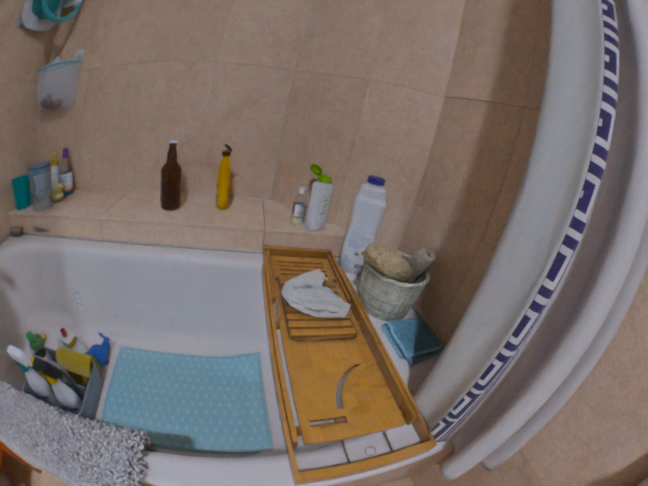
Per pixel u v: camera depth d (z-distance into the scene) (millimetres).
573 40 133
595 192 173
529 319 246
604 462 148
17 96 302
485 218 547
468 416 350
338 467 299
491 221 529
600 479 133
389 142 795
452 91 634
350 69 764
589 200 179
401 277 644
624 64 113
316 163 934
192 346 813
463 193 617
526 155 431
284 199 1046
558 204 203
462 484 438
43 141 575
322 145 902
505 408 262
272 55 796
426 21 595
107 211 675
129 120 735
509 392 300
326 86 821
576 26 121
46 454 109
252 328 870
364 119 806
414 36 633
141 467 206
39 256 516
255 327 870
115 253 651
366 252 640
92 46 495
